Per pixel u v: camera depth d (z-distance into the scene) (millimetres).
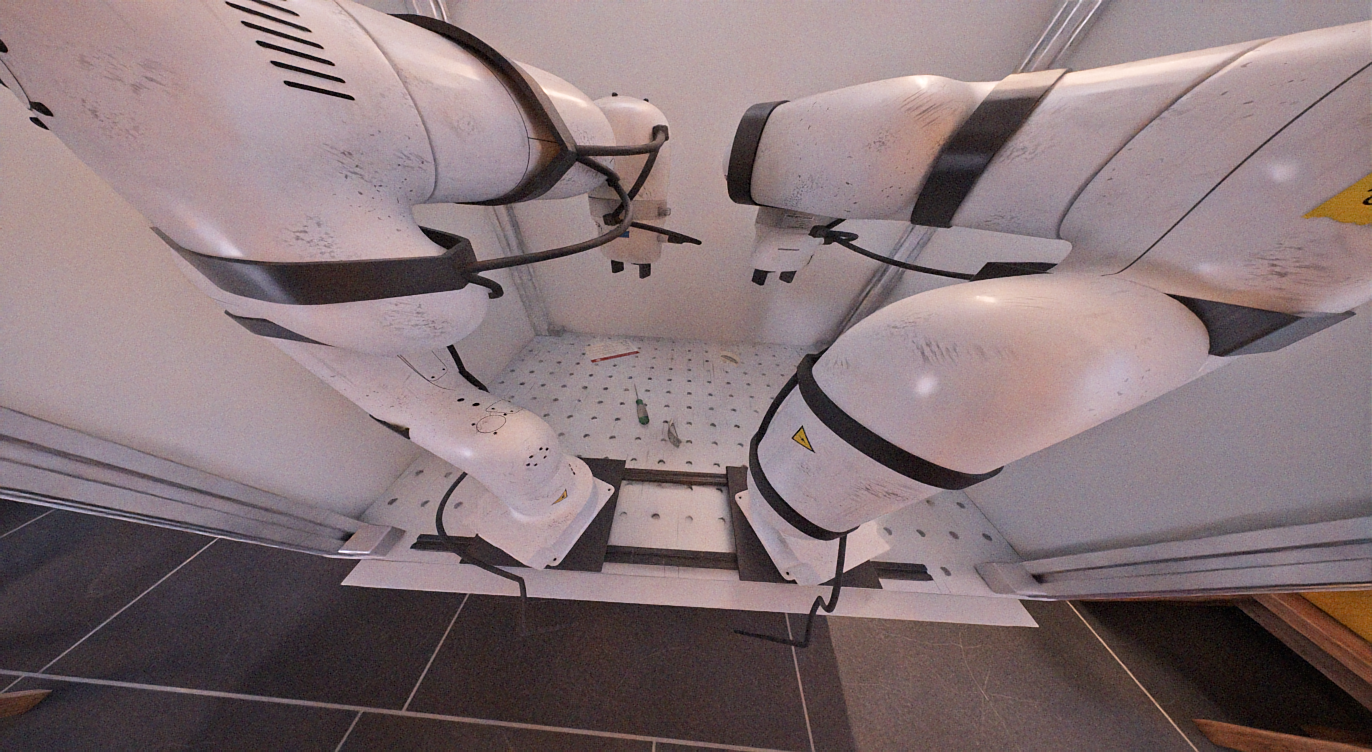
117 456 202
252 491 271
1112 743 642
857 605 354
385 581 352
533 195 162
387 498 436
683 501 454
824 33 427
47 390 196
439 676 679
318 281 99
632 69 464
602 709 649
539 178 149
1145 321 82
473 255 143
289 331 171
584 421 589
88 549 858
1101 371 76
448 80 108
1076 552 354
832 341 873
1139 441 316
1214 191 89
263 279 94
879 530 430
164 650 693
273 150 81
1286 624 589
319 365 208
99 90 65
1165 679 732
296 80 79
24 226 184
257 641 713
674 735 623
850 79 461
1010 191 128
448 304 135
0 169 176
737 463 520
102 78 64
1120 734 653
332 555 368
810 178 169
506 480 247
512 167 142
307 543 319
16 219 181
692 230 653
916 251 630
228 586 801
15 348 185
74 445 187
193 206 81
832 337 877
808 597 358
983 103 126
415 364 254
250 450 295
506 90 126
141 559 844
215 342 265
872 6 406
